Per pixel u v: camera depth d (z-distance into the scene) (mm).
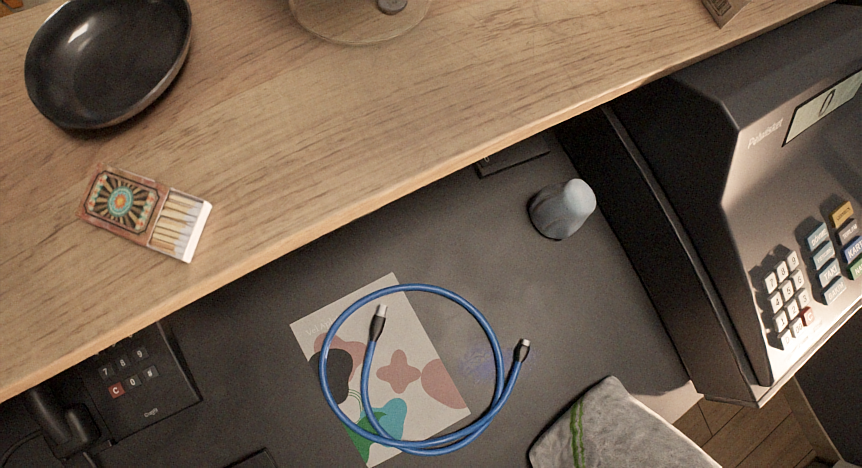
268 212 235
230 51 256
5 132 226
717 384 430
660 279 465
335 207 240
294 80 256
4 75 235
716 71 332
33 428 383
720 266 380
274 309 452
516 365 457
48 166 225
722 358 408
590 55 286
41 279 209
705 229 381
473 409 451
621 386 460
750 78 318
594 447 375
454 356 462
